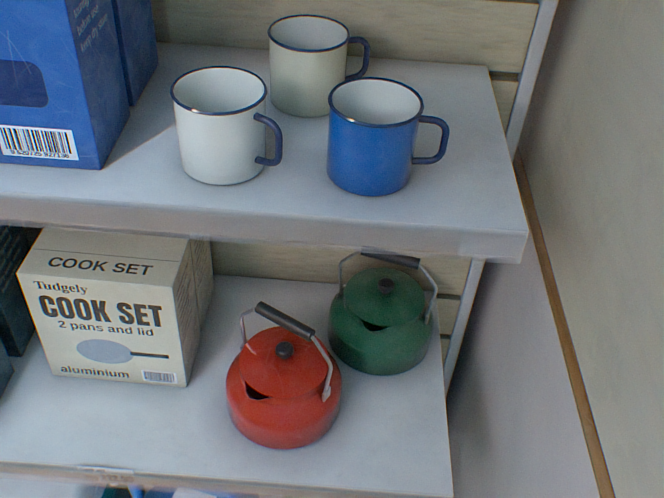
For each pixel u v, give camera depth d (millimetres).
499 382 982
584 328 673
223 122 573
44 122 595
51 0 520
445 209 611
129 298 816
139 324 847
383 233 604
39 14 528
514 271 947
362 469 852
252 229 610
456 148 687
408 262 895
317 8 797
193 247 903
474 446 1109
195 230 615
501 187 640
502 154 683
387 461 863
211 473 838
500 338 996
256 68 793
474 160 672
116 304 825
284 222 602
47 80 567
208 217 604
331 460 860
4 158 624
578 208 715
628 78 613
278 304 1057
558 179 787
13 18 531
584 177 704
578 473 660
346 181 612
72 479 998
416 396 940
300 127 702
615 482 576
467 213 608
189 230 615
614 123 637
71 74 561
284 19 713
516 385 894
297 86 689
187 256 862
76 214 611
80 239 851
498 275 1036
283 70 685
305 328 796
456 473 1235
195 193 610
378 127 564
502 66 832
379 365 942
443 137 606
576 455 668
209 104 647
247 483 839
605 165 651
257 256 1073
